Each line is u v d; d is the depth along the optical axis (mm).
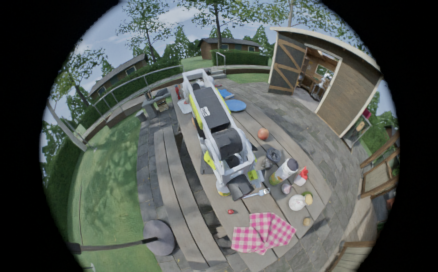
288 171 322
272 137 654
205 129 192
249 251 293
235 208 422
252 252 291
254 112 825
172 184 792
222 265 647
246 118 775
